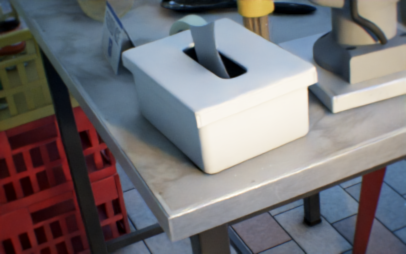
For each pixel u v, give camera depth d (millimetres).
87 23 993
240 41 717
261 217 1793
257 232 1747
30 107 1507
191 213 618
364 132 685
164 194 639
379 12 726
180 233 623
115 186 1675
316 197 1706
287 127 673
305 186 658
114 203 1795
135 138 724
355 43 745
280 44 824
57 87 1326
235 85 642
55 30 986
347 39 748
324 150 668
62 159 1592
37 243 1652
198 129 632
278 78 643
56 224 1842
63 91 1334
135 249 1746
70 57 906
